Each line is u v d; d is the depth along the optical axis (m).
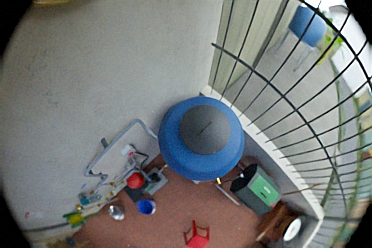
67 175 0.567
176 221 1.702
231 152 0.837
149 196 1.858
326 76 3.160
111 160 0.999
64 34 0.172
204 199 1.843
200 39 0.750
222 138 0.810
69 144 0.483
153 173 1.798
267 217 1.590
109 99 0.569
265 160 1.360
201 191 1.894
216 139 0.805
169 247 1.488
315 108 2.449
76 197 0.802
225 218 1.700
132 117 0.850
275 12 1.177
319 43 4.024
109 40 0.344
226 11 0.637
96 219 1.588
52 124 0.327
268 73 2.796
